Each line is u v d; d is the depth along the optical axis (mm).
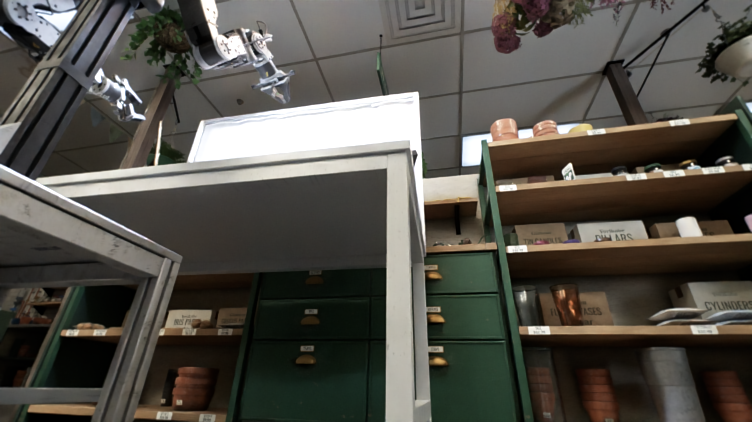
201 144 2048
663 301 1706
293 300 1686
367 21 2584
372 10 2508
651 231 1733
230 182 857
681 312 1349
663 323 1399
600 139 1771
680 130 1695
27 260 664
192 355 2126
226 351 2089
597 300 1603
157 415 1569
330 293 1664
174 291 2375
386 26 2605
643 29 2579
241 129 2032
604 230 1743
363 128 1843
